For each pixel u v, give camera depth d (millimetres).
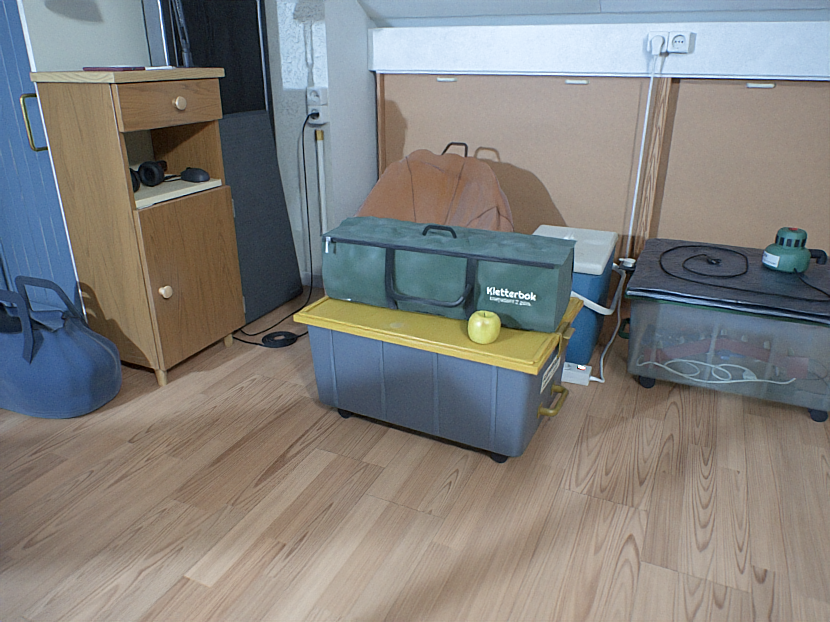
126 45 1831
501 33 2207
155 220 1629
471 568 1167
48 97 1563
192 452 1509
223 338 2045
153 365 1756
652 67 1995
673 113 2129
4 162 1843
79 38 1693
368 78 2484
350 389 1546
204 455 1498
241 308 2009
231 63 2079
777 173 2059
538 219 2435
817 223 2060
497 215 2047
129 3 1816
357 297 1539
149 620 1059
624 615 1067
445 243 1434
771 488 1376
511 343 1362
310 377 1857
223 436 1572
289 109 2338
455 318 1465
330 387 1576
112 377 1663
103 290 1735
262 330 2172
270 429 1601
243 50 2121
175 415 1664
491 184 2106
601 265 1781
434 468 1450
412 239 1463
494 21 2268
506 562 1181
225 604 1091
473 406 1390
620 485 1389
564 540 1233
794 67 1879
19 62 1669
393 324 1460
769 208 2105
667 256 1814
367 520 1289
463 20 2304
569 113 2248
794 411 1671
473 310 1415
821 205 2037
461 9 2228
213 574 1155
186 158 1884
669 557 1189
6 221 1940
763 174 2078
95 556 1195
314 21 2171
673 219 2249
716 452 1501
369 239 1497
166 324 1723
